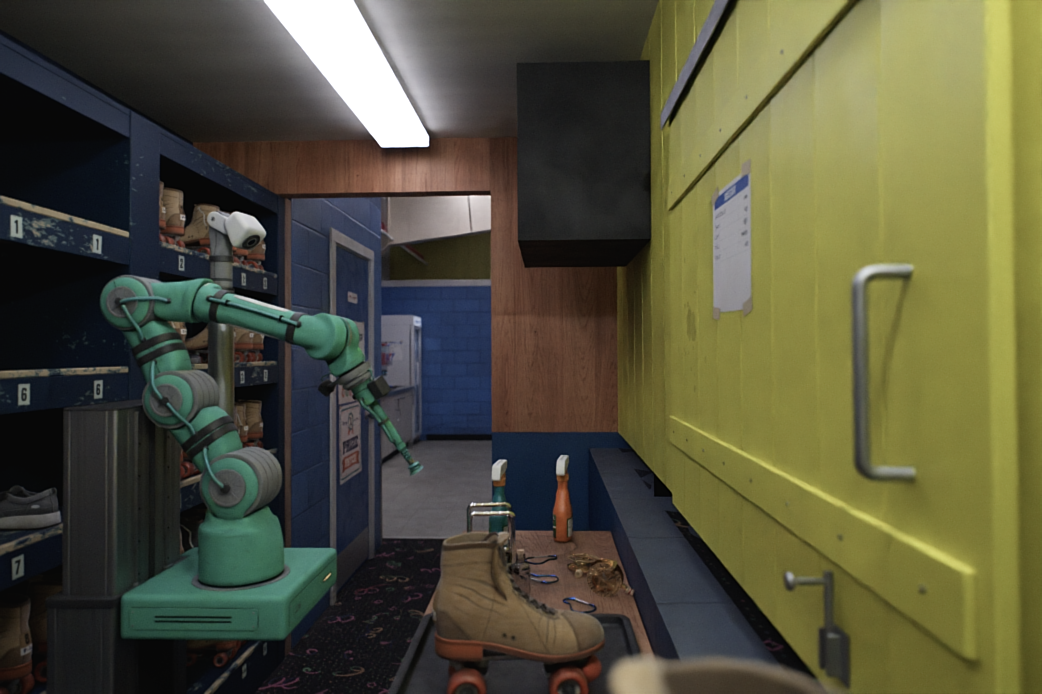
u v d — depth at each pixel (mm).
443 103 2639
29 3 1869
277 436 3055
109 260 1888
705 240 1229
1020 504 452
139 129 2024
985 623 448
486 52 2191
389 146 2954
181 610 1189
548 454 3026
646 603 1273
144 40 2094
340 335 1261
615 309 3025
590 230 2038
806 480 757
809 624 751
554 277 3038
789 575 673
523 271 3044
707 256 1215
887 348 575
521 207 2047
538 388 3033
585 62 2047
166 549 1350
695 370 1319
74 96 1752
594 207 2039
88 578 1200
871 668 607
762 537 913
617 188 2037
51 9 1902
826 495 697
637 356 2357
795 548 792
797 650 788
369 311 4646
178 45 2129
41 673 1719
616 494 2038
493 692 1030
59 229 1695
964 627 459
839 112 666
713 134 1134
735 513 1044
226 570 1225
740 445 1015
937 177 500
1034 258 438
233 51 2174
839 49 665
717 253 1141
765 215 893
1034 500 439
